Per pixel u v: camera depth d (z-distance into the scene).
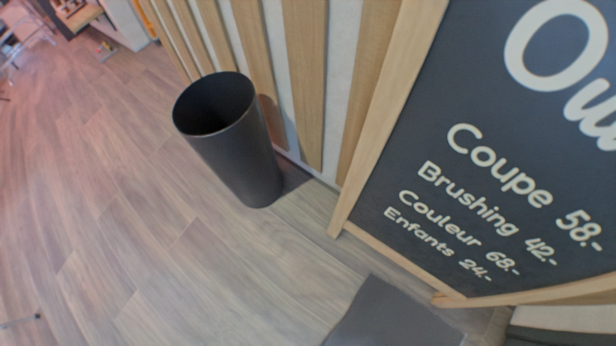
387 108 0.269
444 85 0.208
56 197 0.838
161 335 0.622
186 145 0.968
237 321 0.667
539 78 0.139
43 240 0.729
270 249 0.779
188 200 0.853
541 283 0.289
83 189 0.864
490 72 0.168
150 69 1.246
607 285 0.177
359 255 0.772
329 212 0.840
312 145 0.663
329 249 0.781
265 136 0.565
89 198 0.844
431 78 0.212
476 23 0.146
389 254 0.589
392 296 0.701
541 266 0.268
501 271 0.346
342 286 0.726
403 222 0.447
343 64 0.369
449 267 0.457
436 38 0.179
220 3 0.405
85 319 0.603
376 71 0.325
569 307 0.425
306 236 0.801
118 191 0.864
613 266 0.165
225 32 0.474
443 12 0.153
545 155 0.176
